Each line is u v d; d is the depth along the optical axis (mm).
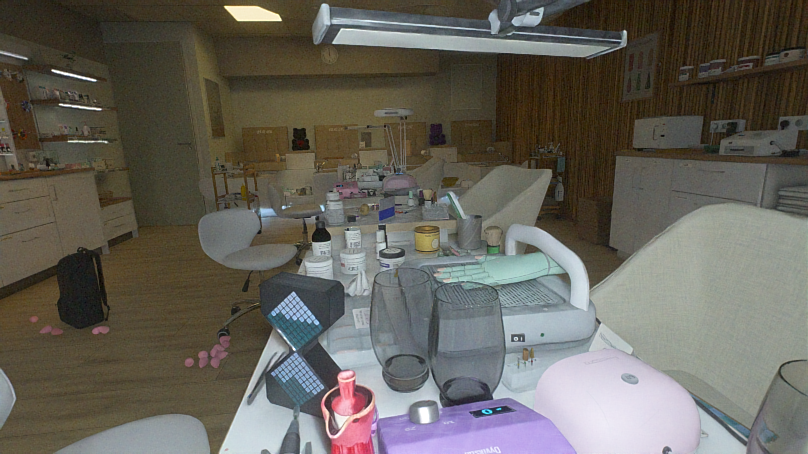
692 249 972
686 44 3019
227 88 6317
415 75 6626
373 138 6885
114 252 4151
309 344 431
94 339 2249
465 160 6422
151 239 4685
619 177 3197
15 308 2743
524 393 461
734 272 902
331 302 398
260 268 2105
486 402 375
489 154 6450
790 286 788
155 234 4951
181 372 1886
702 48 2890
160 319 2480
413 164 6342
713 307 930
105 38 4949
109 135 4966
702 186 2433
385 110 1973
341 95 6671
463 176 6539
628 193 3102
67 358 2053
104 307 2703
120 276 3354
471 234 1048
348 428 245
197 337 2228
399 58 6206
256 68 6018
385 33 393
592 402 362
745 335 857
